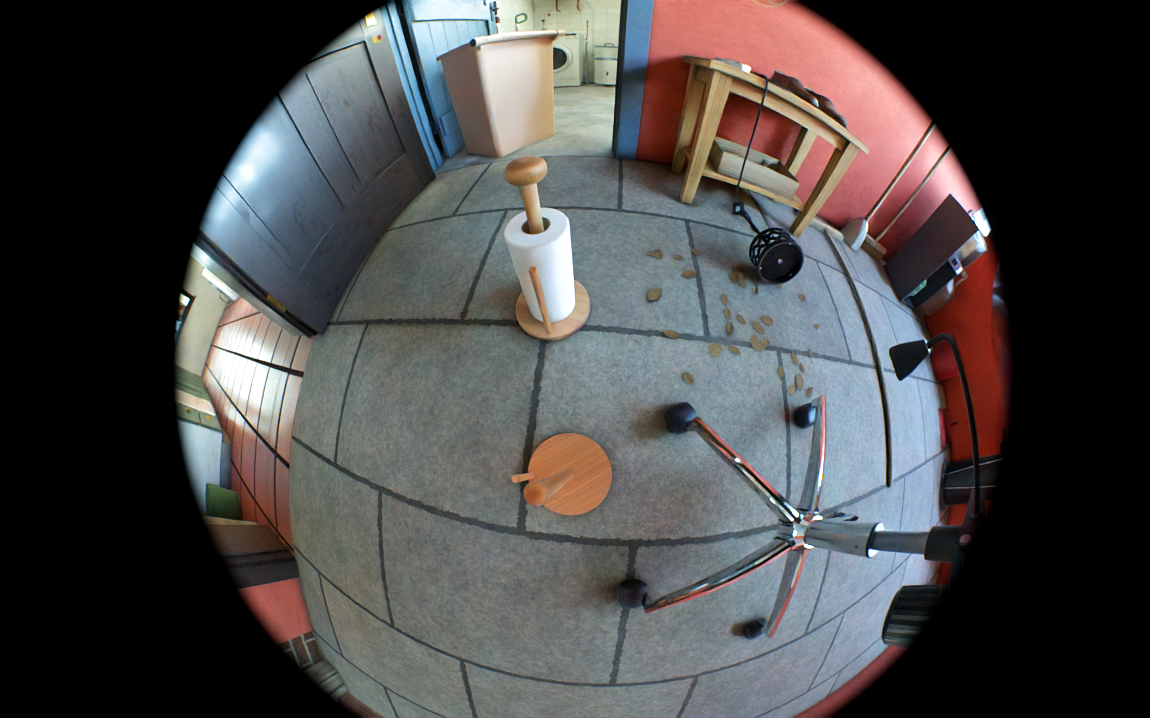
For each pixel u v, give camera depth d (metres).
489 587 0.388
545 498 0.168
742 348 0.582
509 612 0.367
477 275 0.645
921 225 0.431
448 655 0.286
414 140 0.616
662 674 0.292
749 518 0.444
